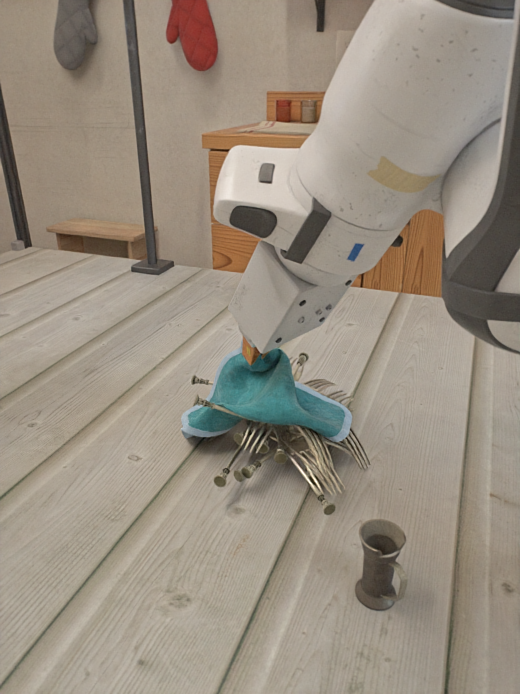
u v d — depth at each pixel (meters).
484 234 0.265
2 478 0.508
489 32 0.262
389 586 0.381
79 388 0.654
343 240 0.362
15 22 2.113
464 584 0.403
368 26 0.292
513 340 0.291
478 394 0.642
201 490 0.493
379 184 0.329
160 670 0.345
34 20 2.082
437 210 0.365
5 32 2.144
